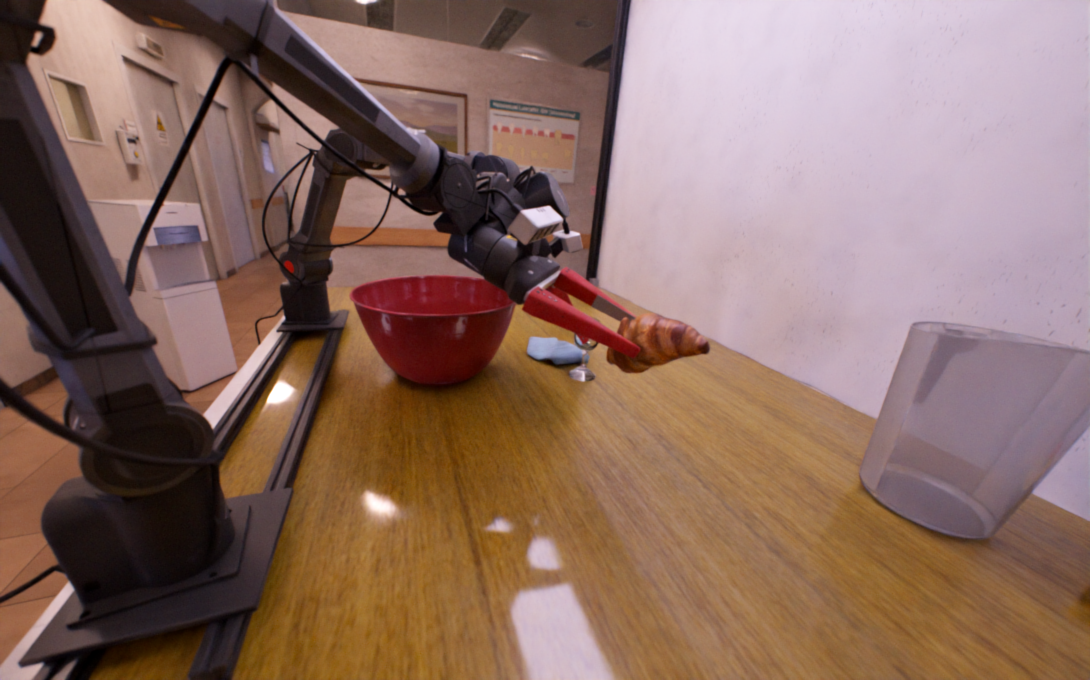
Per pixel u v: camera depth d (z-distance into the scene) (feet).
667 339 1.274
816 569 1.206
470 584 1.092
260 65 0.875
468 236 1.447
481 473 1.525
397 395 2.056
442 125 9.830
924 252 1.897
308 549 1.165
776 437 1.896
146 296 6.747
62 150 0.654
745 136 2.796
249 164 19.637
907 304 1.972
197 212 6.959
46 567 4.032
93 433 0.731
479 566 1.146
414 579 1.096
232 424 1.620
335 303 3.555
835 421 2.077
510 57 9.790
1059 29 1.472
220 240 15.592
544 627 0.995
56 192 0.649
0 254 0.629
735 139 2.874
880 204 2.068
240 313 11.885
